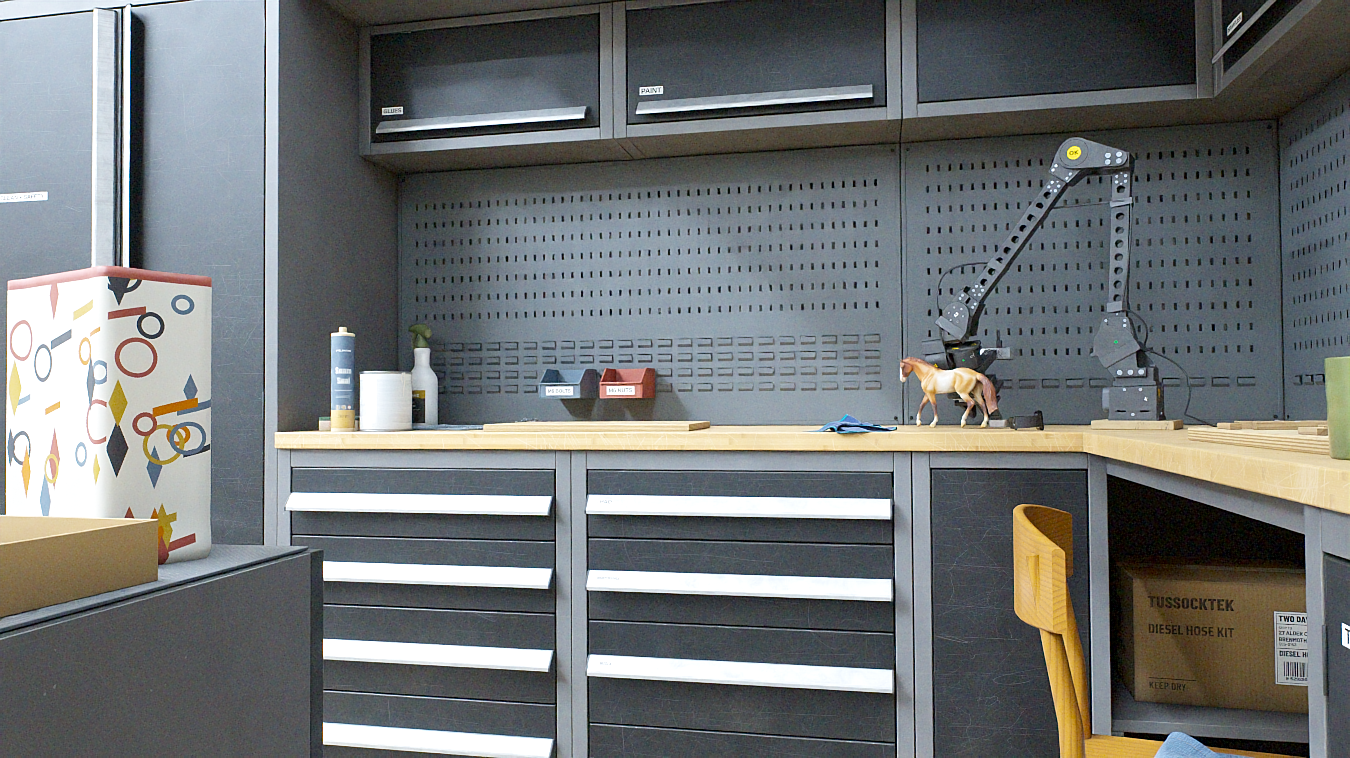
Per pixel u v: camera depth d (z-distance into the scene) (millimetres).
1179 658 1794
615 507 1845
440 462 1952
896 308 2272
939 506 1742
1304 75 1832
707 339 2362
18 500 974
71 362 919
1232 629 1770
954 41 2069
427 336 2409
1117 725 1711
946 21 2073
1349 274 1798
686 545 1840
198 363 957
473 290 2503
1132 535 2210
